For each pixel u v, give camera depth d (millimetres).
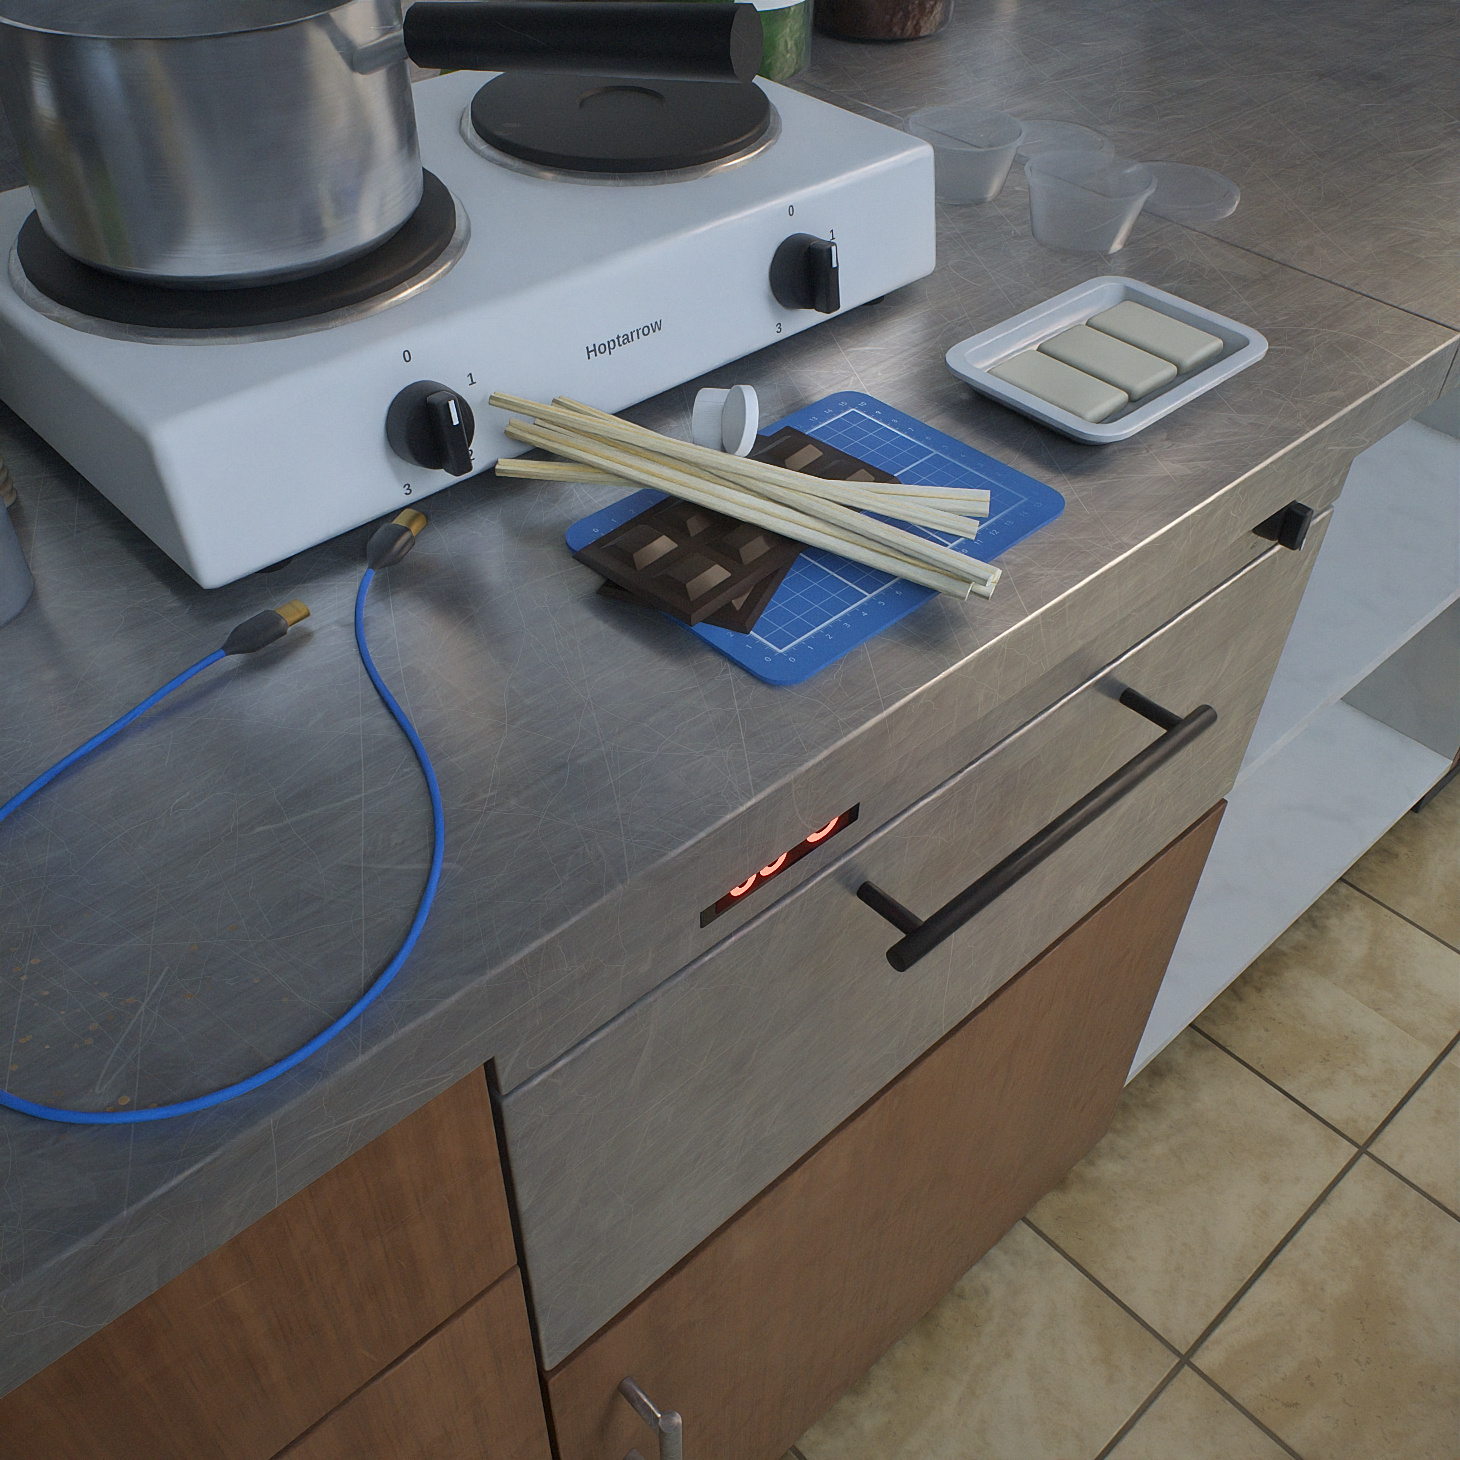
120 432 525
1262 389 690
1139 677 756
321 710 511
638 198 656
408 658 532
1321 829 1560
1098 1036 1090
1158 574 622
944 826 680
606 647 539
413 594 561
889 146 707
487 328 579
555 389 613
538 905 447
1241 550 762
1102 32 1075
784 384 685
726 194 661
